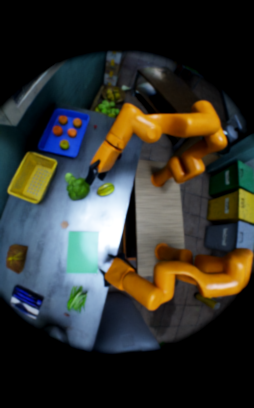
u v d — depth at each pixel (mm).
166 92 1598
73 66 933
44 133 782
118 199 834
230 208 1457
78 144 809
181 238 1031
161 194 1073
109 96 1869
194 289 1608
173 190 1099
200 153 650
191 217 1795
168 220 1040
